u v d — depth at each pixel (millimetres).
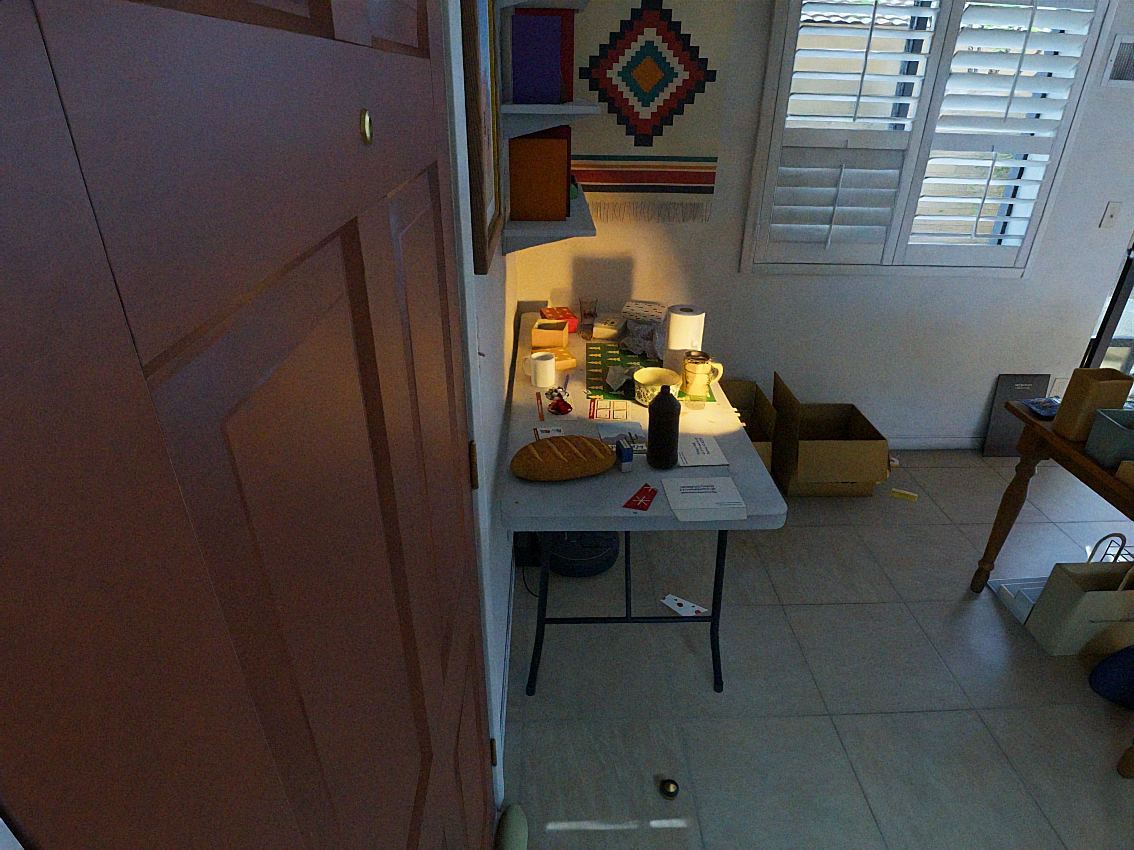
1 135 150
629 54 2387
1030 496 2896
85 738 179
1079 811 1603
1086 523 2714
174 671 225
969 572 2433
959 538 2619
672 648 2095
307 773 367
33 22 159
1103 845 1525
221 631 259
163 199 219
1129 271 2912
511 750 1764
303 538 357
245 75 278
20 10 154
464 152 902
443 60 819
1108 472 1679
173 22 222
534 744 1781
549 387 2130
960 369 3064
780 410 2926
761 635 2148
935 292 2876
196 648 239
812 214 2668
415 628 647
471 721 1135
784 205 2640
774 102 2451
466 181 922
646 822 1590
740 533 2639
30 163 160
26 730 157
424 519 734
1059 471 3091
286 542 333
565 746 1777
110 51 190
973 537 2625
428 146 718
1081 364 3191
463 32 949
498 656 1715
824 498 2869
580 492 1589
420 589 674
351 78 432
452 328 904
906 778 1693
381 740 519
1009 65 2423
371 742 490
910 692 1942
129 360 201
